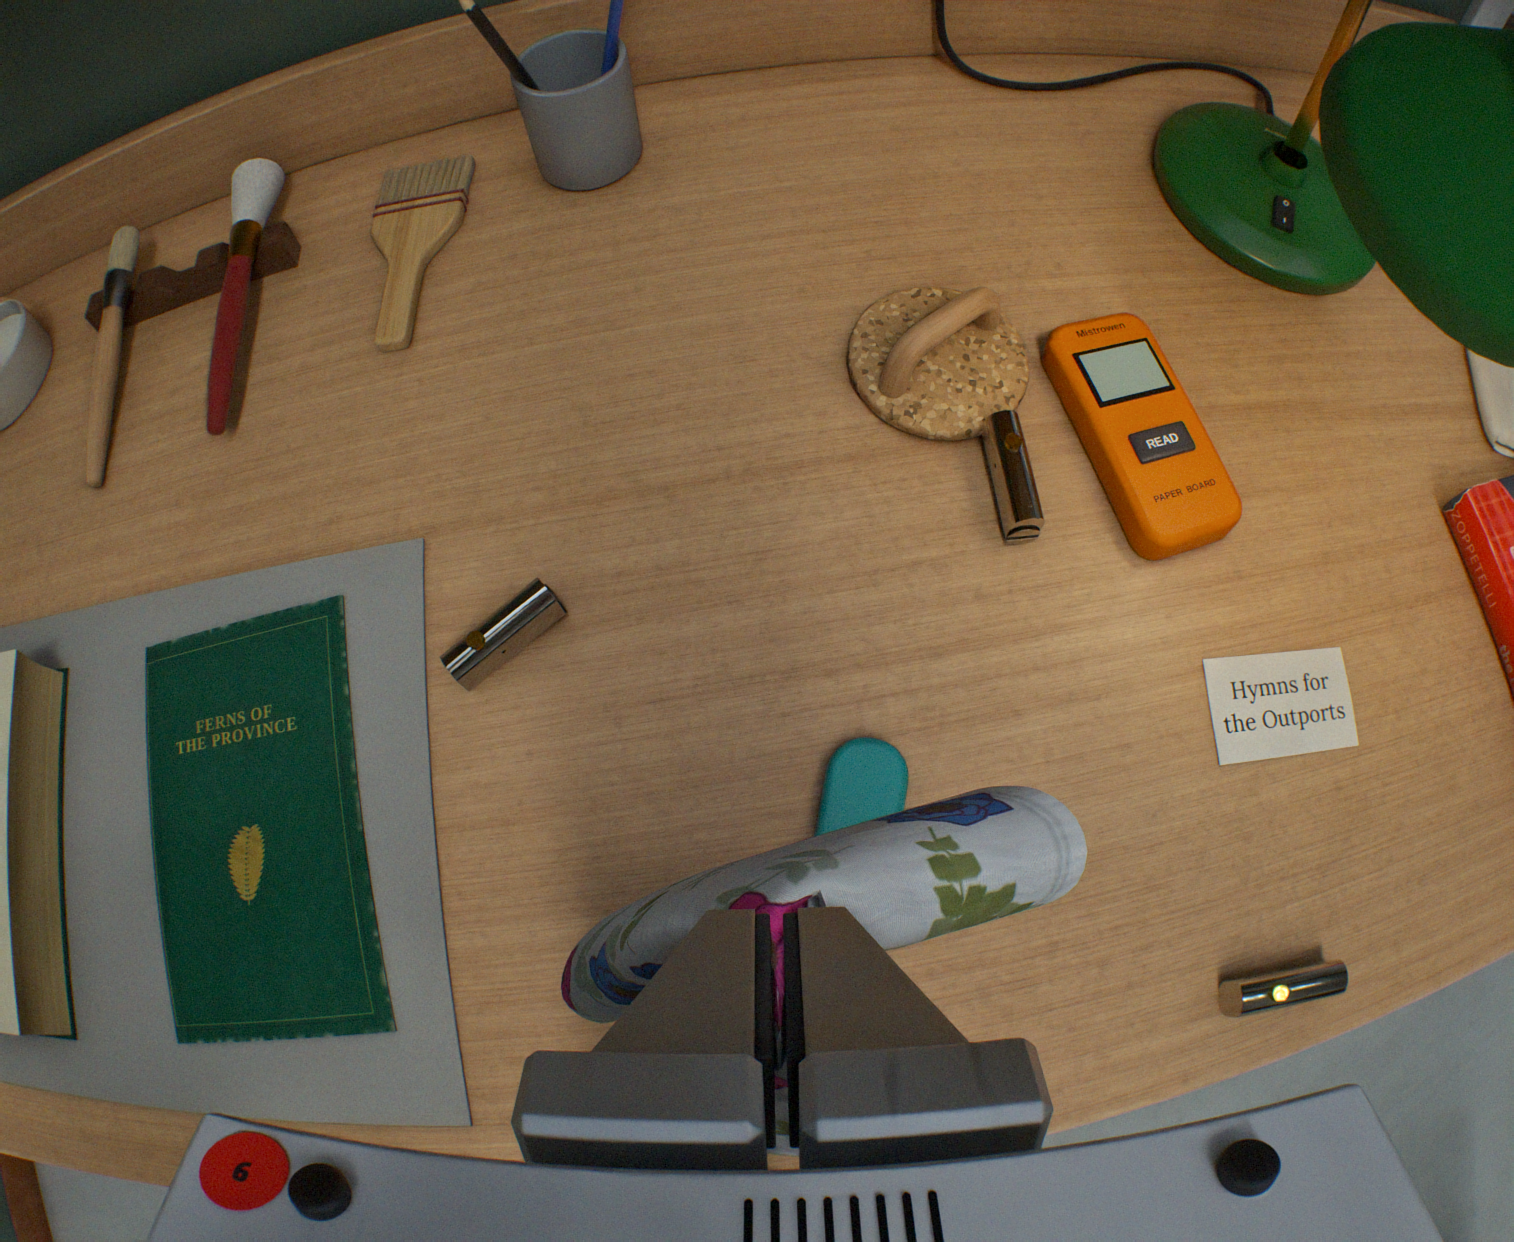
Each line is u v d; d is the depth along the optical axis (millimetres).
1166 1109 1161
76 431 520
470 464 496
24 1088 376
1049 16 568
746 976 109
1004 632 460
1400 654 450
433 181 557
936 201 551
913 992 105
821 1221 68
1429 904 404
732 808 435
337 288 544
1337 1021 388
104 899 415
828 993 105
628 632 463
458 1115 384
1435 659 448
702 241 543
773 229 545
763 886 132
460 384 514
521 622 439
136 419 519
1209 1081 384
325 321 535
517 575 474
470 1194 69
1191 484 458
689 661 458
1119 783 434
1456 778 426
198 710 448
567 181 549
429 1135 383
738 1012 102
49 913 400
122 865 422
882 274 532
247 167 527
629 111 520
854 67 598
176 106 514
